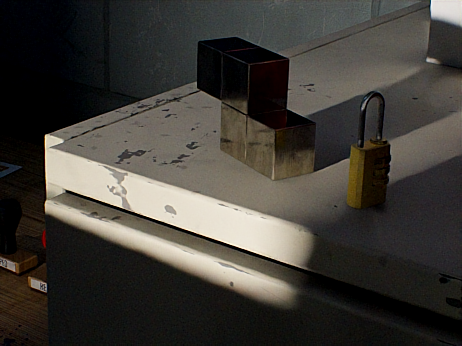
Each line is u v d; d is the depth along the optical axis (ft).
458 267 1.394
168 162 1.723
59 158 1.751
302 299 1.509
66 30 4.732
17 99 5.047
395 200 1.607
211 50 1.761
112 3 4.528
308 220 1.521
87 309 1.788
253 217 1.543
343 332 1.481
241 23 4.160
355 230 1.495
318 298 1.493
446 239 1.478
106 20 4.575
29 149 4.636
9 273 3.500
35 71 4.922
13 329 3.154
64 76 4.818
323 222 1.517
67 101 4.851
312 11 3.954
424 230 1.504
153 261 1.664
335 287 1.517
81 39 4.693
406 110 2.049
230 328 1.606
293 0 3.990
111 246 1.711
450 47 2.363
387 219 1.537
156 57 4.465
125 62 4.576
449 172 1.733
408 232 1.496
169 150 1.778
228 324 1.606
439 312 1.400
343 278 1.476
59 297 1.822
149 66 4.501
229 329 1.608
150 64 4.495
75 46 4.726
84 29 4.666
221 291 1.596
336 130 1.915
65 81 4.823
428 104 2.093
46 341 3.096
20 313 3.248
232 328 1.603
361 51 2.478
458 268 1.391
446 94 2.165
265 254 1.549
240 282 1.569
